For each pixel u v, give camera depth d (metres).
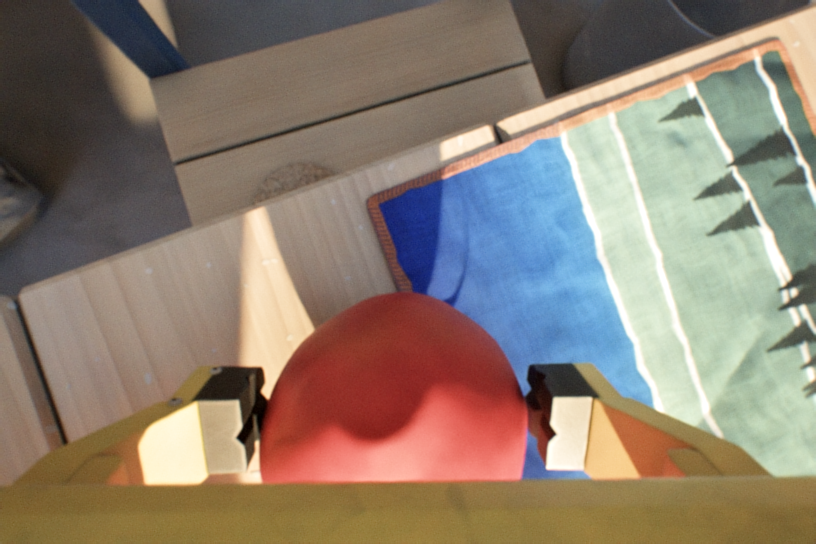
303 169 0.442
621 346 0.150
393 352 0.084
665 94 0.159
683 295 0.153
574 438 0.091
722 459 0.069
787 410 0.153
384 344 0.085
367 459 0.078
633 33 0.713
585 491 0.053
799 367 0.155
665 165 0.157
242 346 0.141
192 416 0.086
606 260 0.152
